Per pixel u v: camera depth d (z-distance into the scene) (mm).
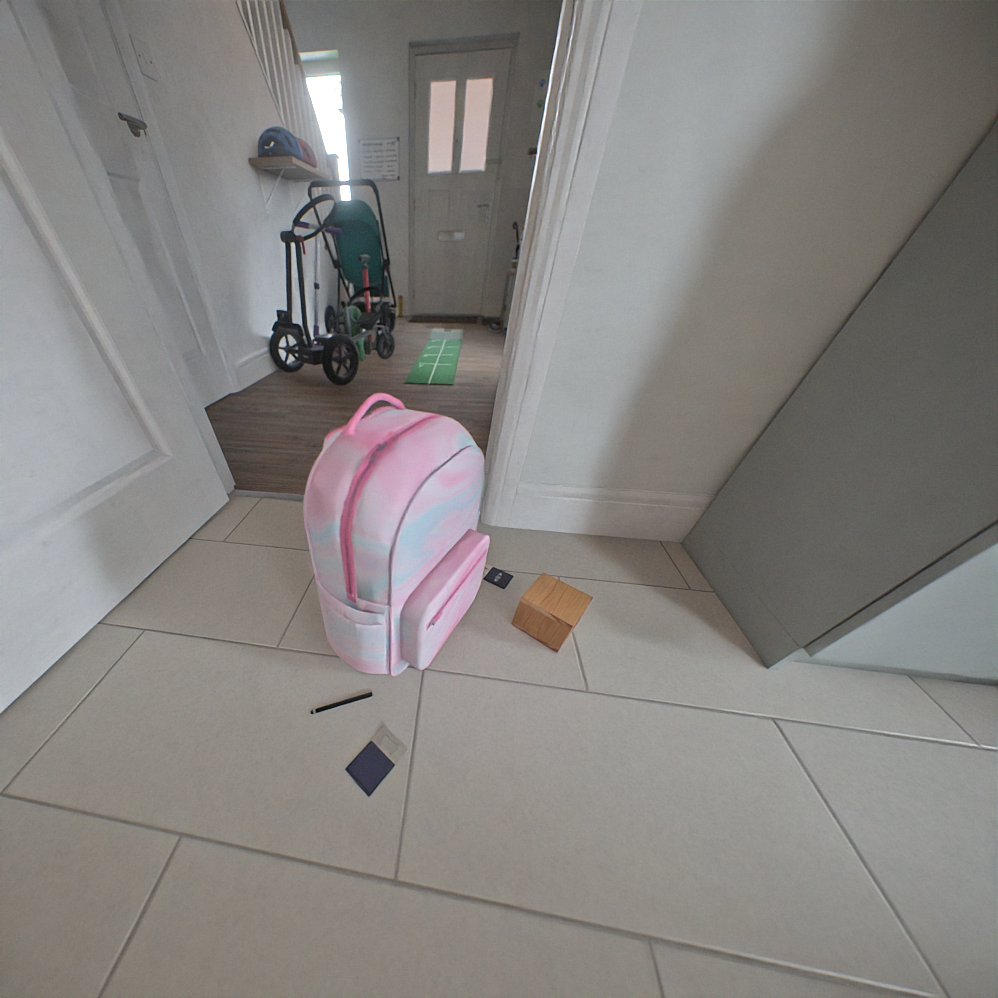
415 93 3251
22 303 545
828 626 551
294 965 379
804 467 615
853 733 557
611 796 495
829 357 592
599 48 436
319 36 3066
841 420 563
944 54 411
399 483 399
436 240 3953
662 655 667
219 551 912
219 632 716
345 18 2982
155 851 453
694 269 570
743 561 721
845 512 544
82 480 663
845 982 368
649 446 779
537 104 3134
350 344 1945
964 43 404
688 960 380
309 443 1433
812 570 584
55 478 619
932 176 471
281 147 1848
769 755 534
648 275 584
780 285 567
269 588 810
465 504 552
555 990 365
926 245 480
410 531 422
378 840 460
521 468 850
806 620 585
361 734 562
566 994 363
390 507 398
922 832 462
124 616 750
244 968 378
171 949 389
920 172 470
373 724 573
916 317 482
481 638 700
